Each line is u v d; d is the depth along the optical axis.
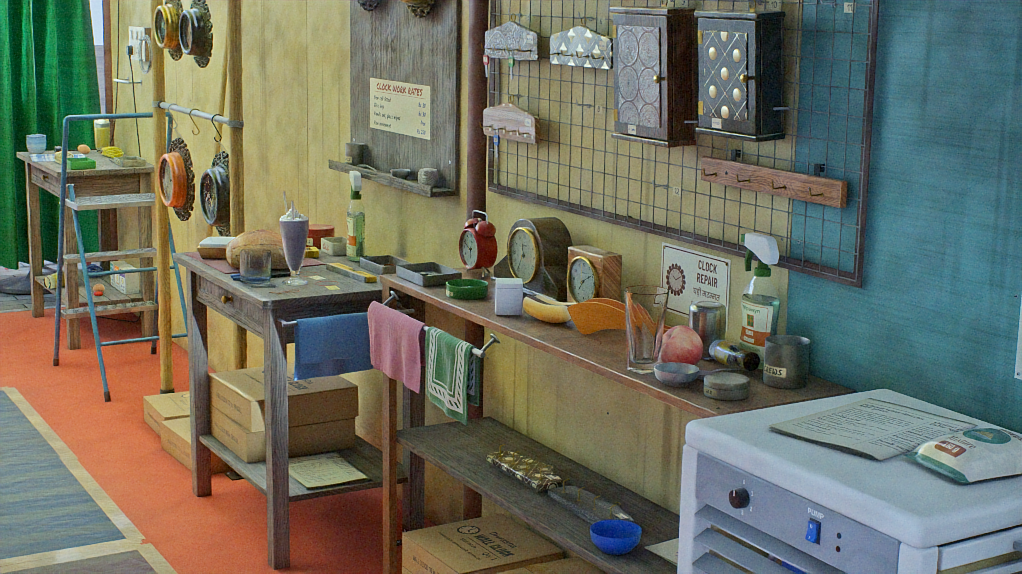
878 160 2.644
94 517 4.350
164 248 5.296
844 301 2.754
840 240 2.720
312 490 4.039
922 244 2.568
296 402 4.291
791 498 2.118
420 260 4.289
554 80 3.572
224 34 5.584
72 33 7.060
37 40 7.061
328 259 4.385
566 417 3.657
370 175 4.331
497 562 3.609
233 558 4.067
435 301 3.493
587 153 3.473
